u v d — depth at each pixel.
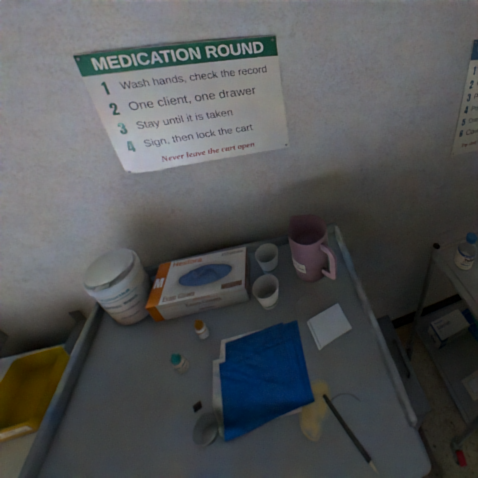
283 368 0.520
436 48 0.734
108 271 0.549
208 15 0.529
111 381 0.493
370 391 0.488
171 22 0.513
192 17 0.521
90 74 0.499
